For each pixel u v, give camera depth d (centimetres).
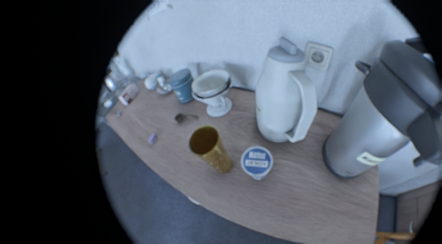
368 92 17.1
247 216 27.7
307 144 39.6
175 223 84.6
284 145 39.1
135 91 52.7
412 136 11.1
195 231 84.2
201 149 27.1
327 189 31.9
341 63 32.1
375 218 25.9
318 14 23.0
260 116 32.8
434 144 7.4
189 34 36.0
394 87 11.8
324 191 31.6
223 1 24.6
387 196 103.3
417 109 9.9
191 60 47.6
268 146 38.8
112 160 105.6
